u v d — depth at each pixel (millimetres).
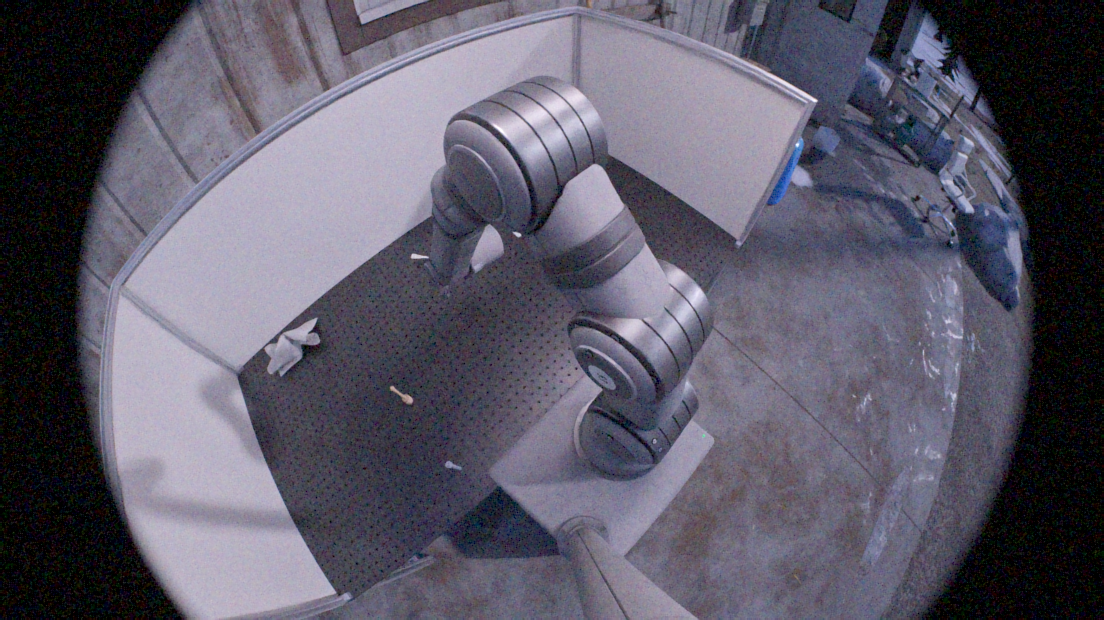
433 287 1006
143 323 465
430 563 1142
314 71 669
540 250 274
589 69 1067
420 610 1076
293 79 635
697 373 1606
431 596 1114
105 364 271
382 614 1046
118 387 301
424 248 1080
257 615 312
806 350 1644
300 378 865
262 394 829
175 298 566
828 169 2510
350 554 636
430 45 705
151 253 452
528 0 945
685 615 104
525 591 1145
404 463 760
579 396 649
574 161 227
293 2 476
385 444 781
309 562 587
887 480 1232
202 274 613
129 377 348
